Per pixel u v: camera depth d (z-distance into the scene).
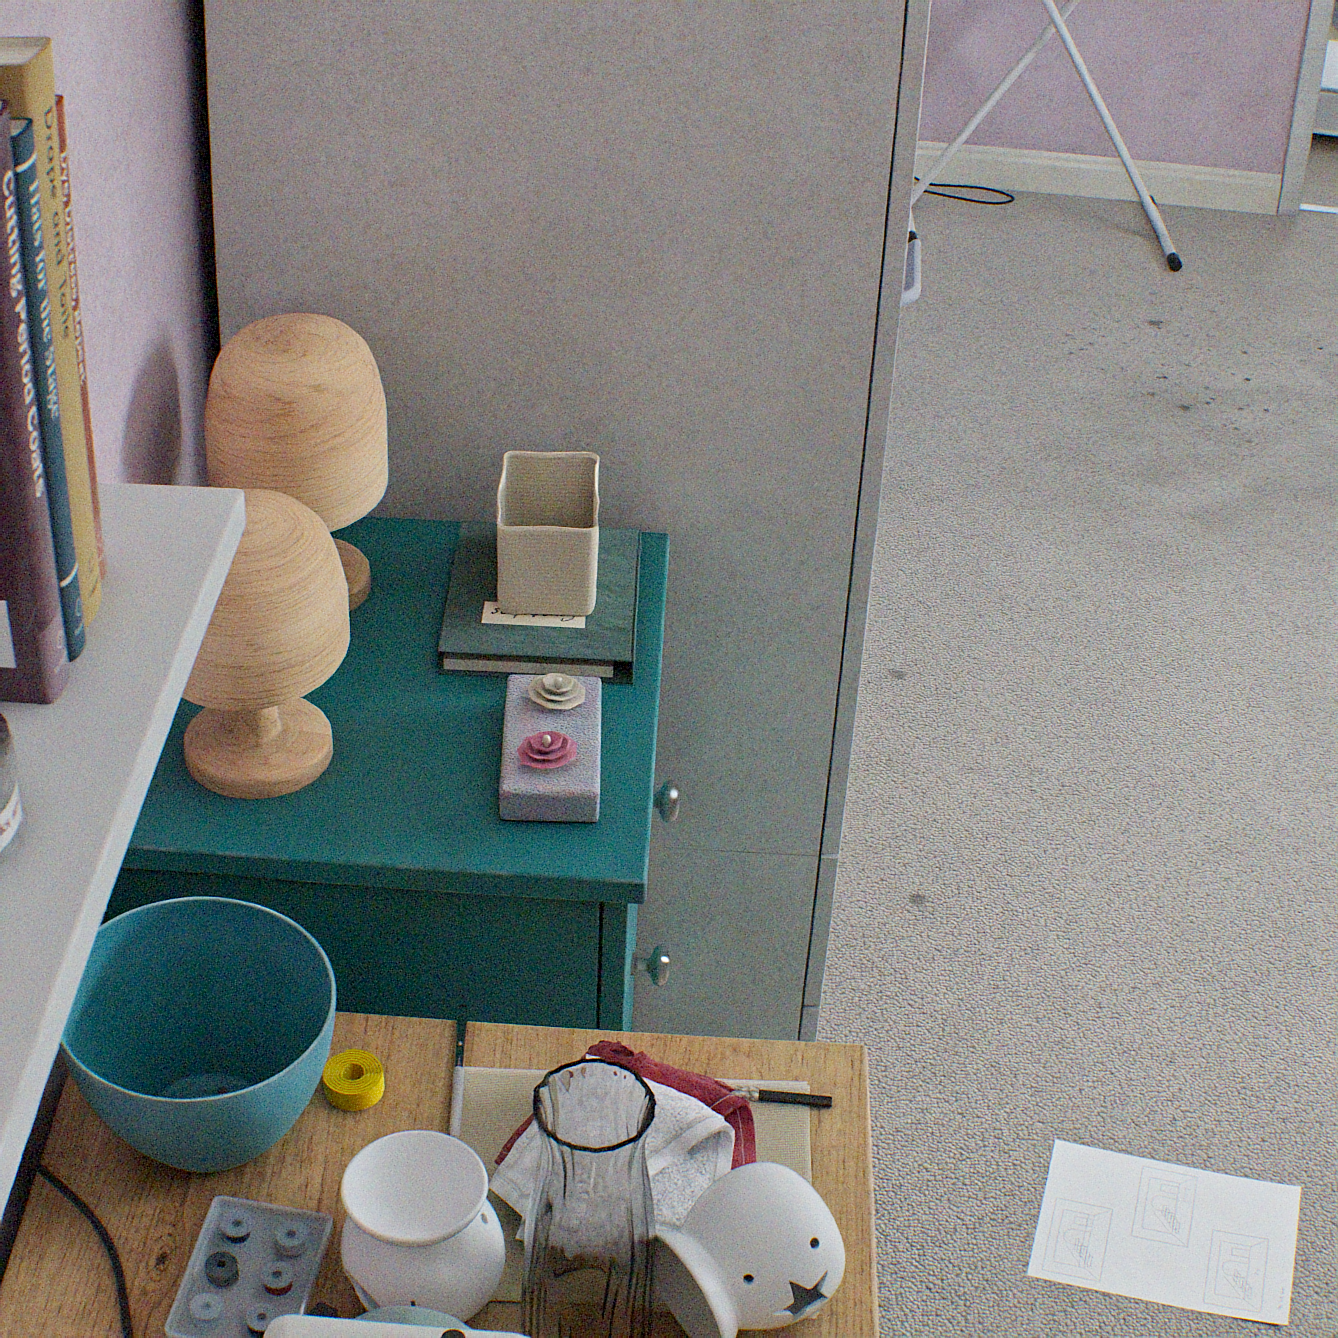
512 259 1.719
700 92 1.632
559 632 1.648
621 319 1.746
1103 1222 2.297
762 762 1.994
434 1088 1.416
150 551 0.903
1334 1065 2.507
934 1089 2.464
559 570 1.642
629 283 1.727
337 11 1.603
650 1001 2.172
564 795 1.480
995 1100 2.451
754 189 1.676
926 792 2.926
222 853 1.451
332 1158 1.359
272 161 1.677
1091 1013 2.576
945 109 4.656
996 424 3.808
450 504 1.852
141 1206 1.313
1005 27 4.539
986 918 2.716
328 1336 0.916
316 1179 1.343
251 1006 1.403
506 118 1.650
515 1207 1.302
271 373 1.561
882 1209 2.309
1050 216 4.627
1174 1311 2.193
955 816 2.885
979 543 3.468
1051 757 3.002
